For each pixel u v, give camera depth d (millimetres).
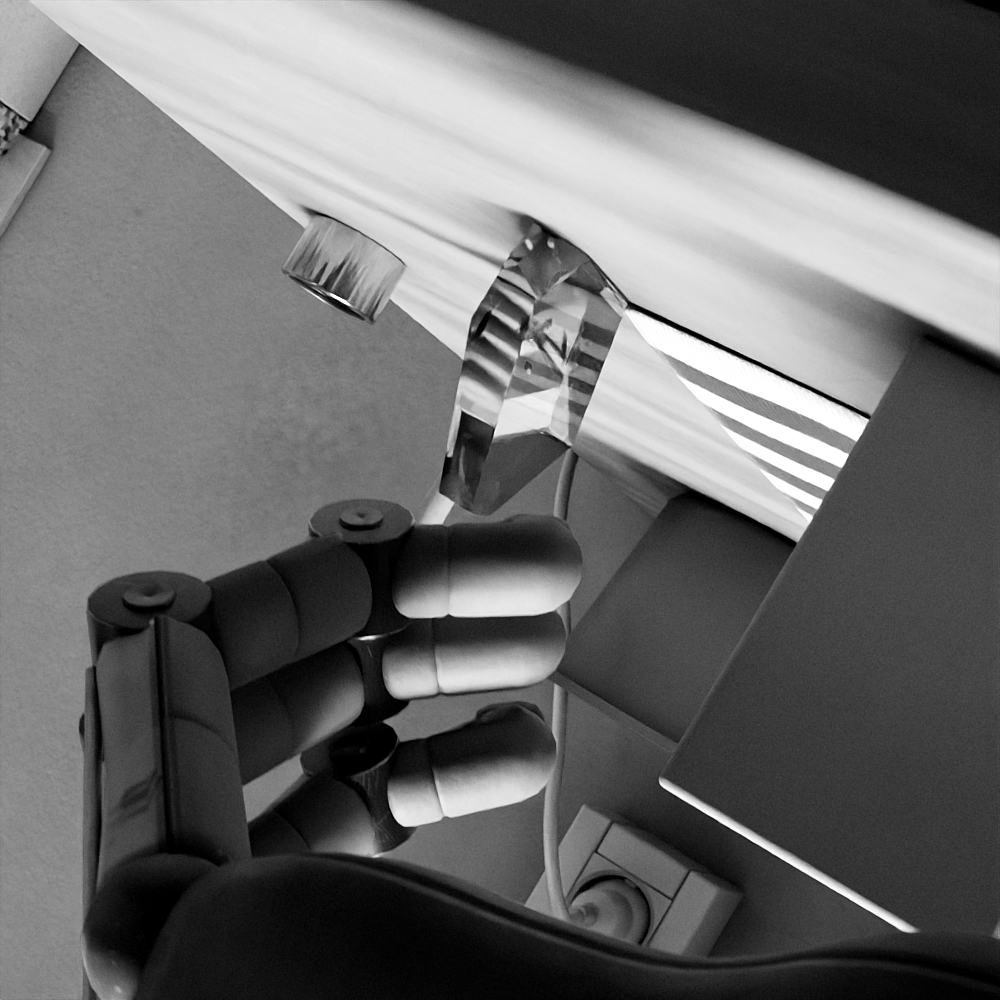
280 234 1020
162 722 174
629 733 860
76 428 1041
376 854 236
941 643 243
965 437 250
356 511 222
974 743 237
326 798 228
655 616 629
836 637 248
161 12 338
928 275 228
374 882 139
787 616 251
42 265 1087
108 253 1068
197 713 177
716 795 246
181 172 1063
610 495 897
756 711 248
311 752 237
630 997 126
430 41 253
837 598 249
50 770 985
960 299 231
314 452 972
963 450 250
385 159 361
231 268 1028
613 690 624
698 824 835
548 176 296
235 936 138
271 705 219
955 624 243
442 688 234
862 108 220
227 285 1025
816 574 251
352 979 132
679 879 782
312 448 973
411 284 532
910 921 233
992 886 230
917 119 216
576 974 129
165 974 141
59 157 1106
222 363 1012
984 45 216
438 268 469
